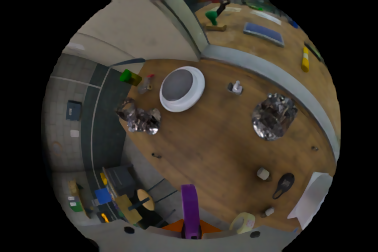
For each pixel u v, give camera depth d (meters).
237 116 0.140
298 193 0.061
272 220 0.075
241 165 0.132
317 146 0.051
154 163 0.211
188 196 0.073
